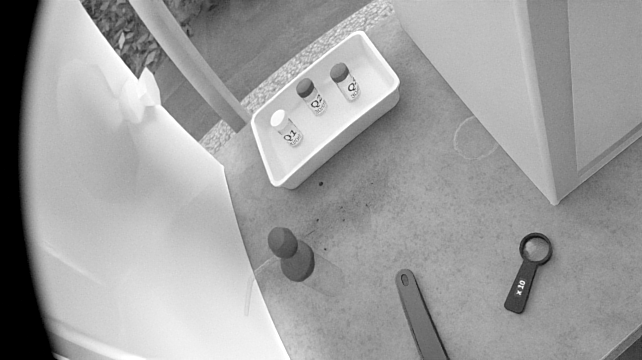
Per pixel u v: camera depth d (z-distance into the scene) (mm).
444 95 577
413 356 415
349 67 600
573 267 472
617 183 522
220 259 366
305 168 490
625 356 1152
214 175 461
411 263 466
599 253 481
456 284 457
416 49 618
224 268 365
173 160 350
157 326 189
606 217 501
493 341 429
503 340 431
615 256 479
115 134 201
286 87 536
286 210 486
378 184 511
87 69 171
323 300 435
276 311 420
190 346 221
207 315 277
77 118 145
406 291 443
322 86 582
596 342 434
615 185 520
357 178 514
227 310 321
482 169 526
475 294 453
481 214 498
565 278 466
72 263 109
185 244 302
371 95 575
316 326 418
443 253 474
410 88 583
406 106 568
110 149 191
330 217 486
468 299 450
